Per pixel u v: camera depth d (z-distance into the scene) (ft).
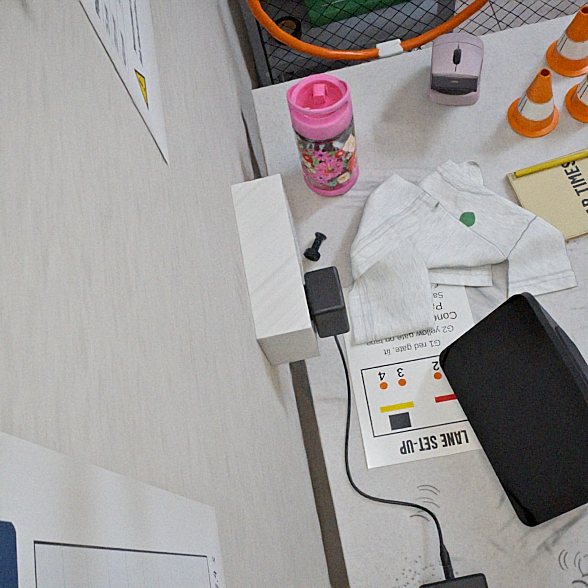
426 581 2.329
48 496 0.491
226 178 2.030
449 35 2.860
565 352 2.182
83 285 0.661
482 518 2.378
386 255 2.684
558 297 2.627
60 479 0.516
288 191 2.953
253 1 3.254
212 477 1.012
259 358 1.862
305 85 2.531
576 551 2.300
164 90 1.330
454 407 2.522
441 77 2.743
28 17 0.670
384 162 2.942
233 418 1.286
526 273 2.668
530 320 2.234
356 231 2.841
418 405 2.543
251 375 1.642
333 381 2.625
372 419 2.546
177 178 1.263
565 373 2.149
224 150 2.143
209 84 2.135
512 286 2.658
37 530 0.464
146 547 0.666
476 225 2.745
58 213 0.637
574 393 2.130
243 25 5.577
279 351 2.010
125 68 1.031
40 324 0.546
